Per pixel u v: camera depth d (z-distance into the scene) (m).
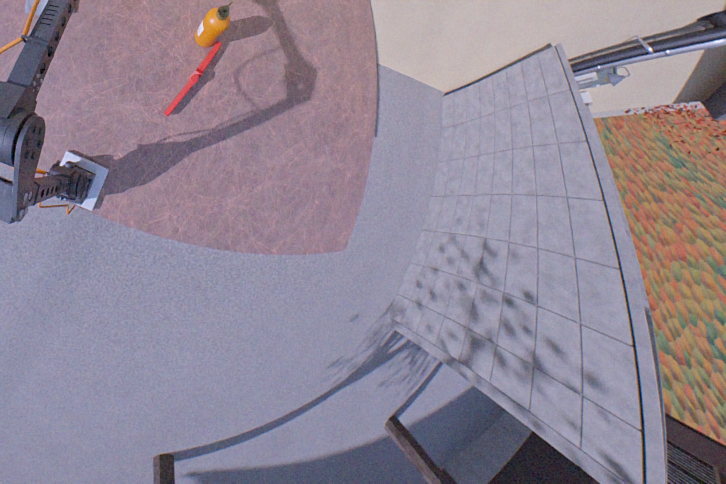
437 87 1.367
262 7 0.913
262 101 0.740
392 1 1.063
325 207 0.534
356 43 0.827
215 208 0.581
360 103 0.704
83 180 0.497
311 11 0.903
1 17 0.891
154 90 0.768
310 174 0.604
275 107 0.727
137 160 0.662
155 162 0.659
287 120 0.703
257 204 0.576
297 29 0.865
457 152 0.758
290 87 0.758
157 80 0.784
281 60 0.807
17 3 0.922
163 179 0.633
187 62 0.812
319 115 0.701
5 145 0.198
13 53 0.822
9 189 0.201
